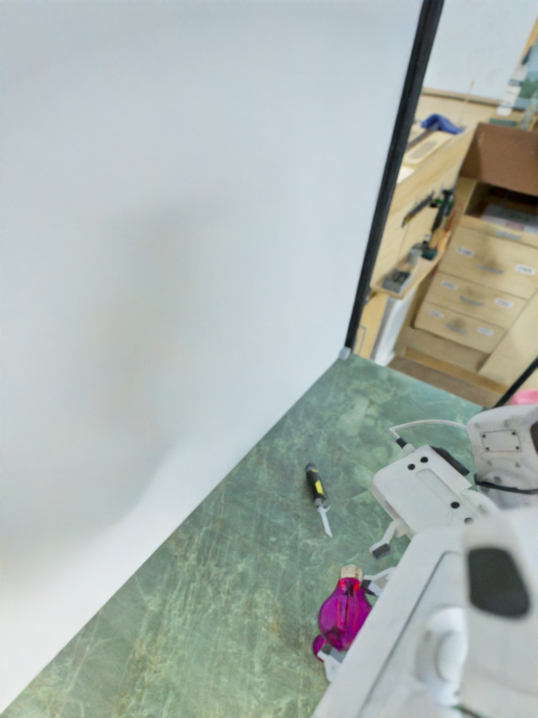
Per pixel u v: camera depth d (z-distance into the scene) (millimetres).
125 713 517
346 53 388
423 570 207
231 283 433
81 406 345
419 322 1971
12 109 199
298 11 313
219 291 422
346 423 832
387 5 401
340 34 367
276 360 652
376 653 191
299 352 721
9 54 187
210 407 546
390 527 290
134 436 434
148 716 516
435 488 282
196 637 575
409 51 484
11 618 424
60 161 229
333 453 783
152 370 399
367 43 407
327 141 441
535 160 1260
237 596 611
